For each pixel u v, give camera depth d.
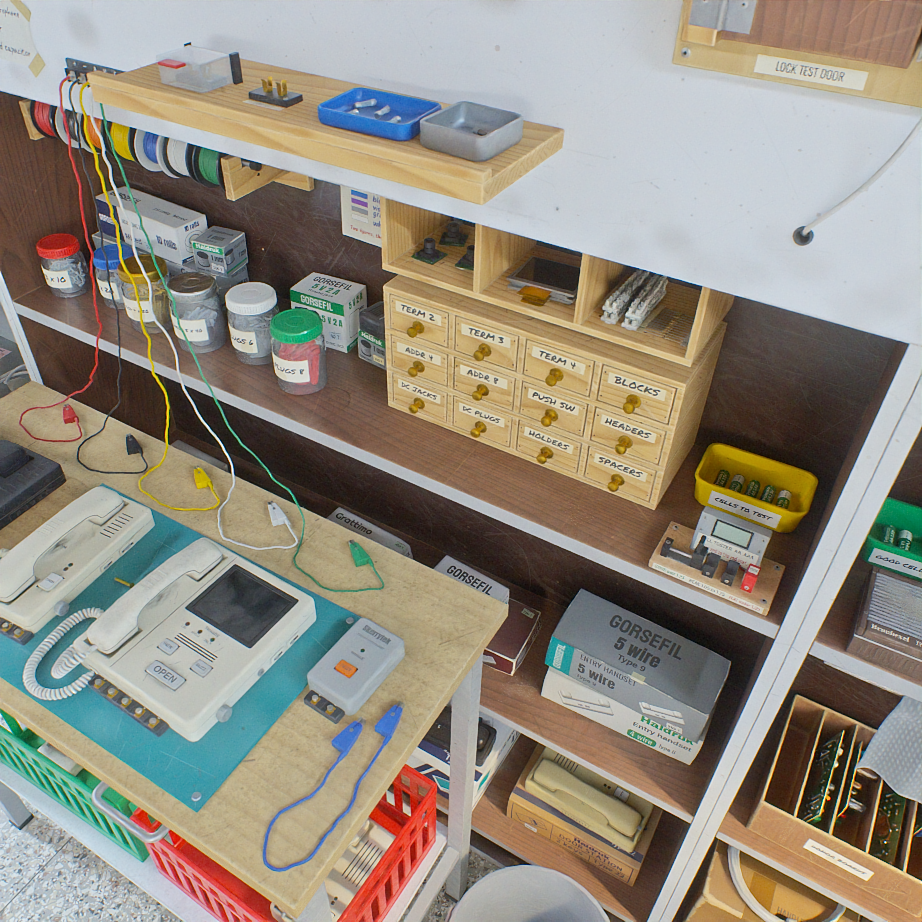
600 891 1.421
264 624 0.952
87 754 0.867
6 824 1.668
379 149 0.602
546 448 1.000
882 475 0.688
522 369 0.951
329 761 0.866
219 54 0.722
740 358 0.959
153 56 0.849
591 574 1.307
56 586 0.995
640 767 1.173
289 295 1.307
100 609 1.007
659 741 1.177
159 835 0.892
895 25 0.481
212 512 1.142
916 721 0.843
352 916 1.179
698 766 1.176
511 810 1.493
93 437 1.259
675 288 0.939
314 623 0.998
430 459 1.028
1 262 1.258
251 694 0.922
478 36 0.656
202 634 0.938
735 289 0.663
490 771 1.530
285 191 1.185
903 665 0.794
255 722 0.896
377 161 0.609
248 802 0.831
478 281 0.912
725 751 1.003
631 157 0.647
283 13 0.738
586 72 0.628
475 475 1.007
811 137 0.572
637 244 0.686
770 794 1.142
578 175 0.678
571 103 0.647
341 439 1.054
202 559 0.996
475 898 1.370
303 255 1.240
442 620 1.009
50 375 1.408
